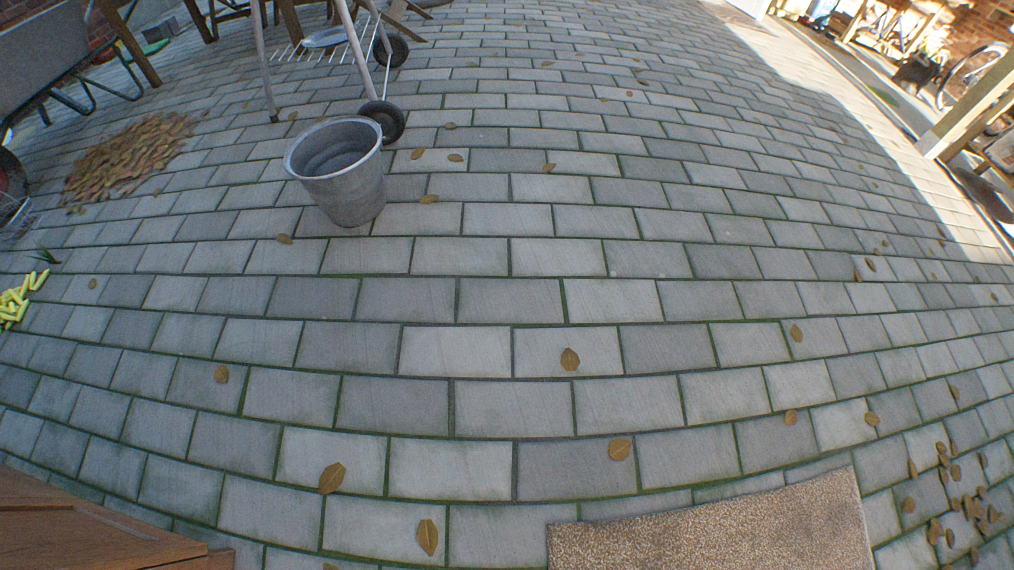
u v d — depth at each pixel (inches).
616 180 35.71
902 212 37.85
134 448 19.14
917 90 73.40
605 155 38.05
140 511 16.64
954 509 16.41
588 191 34.67
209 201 33.29
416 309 27.15
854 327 26.93
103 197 34.48
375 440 21.69
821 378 24.17
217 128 41.65
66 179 36.75
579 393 24.03
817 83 61.75
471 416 22.93
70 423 18.94
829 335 26.43
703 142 41.12
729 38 69.55
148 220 31.97
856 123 52.79
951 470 18.40
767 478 20.16
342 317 26.47
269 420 21.89
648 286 28.79
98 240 30.15
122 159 38.47
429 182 34.80
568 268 29.58
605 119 42.12
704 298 28.33
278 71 50.86
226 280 27.81
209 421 21.12
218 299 26.72
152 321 25.15
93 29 70.06
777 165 40.07
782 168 39.84
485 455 21.58
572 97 44.76
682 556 17.61
